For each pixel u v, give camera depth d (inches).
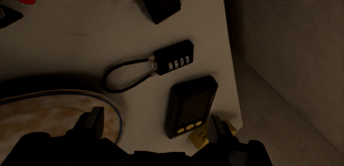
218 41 16.22
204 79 17.23
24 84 8.95
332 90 23.65
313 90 26.19
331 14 18.03
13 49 8.01
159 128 17.61
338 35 18.80
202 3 13.14
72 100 10.26
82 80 10.69
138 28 11.24
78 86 10.72
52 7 8.04
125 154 5.20
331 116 26.58
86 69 10.51
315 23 19.89
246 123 30.37
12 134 9.66
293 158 28.90
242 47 33.11
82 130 5.72
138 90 13.79
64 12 8.41
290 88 29.78
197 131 21.20
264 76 33.30
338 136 28.01
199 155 6.05
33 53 8.51
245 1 25.70
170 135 17.63
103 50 10.58
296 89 28.82
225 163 7.58
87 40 9.72
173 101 15.89
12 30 7.67
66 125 11.30
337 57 20.38
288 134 30.29
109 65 11.31
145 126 16.29
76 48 9.57
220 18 14.93
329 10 17.94
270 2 22.61
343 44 18.98
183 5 12.32
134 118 14.99
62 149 5.30
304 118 31.57
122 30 10.67
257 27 27.07
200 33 14.56
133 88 13.41
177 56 13.60
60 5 8.18
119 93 12.86
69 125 11.43
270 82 33.00
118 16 10.10
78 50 9.69
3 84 8.47
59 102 9.86
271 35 25.91
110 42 10.59
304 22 20.81
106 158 4.88
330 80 22.96
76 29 9.10
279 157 28.77
